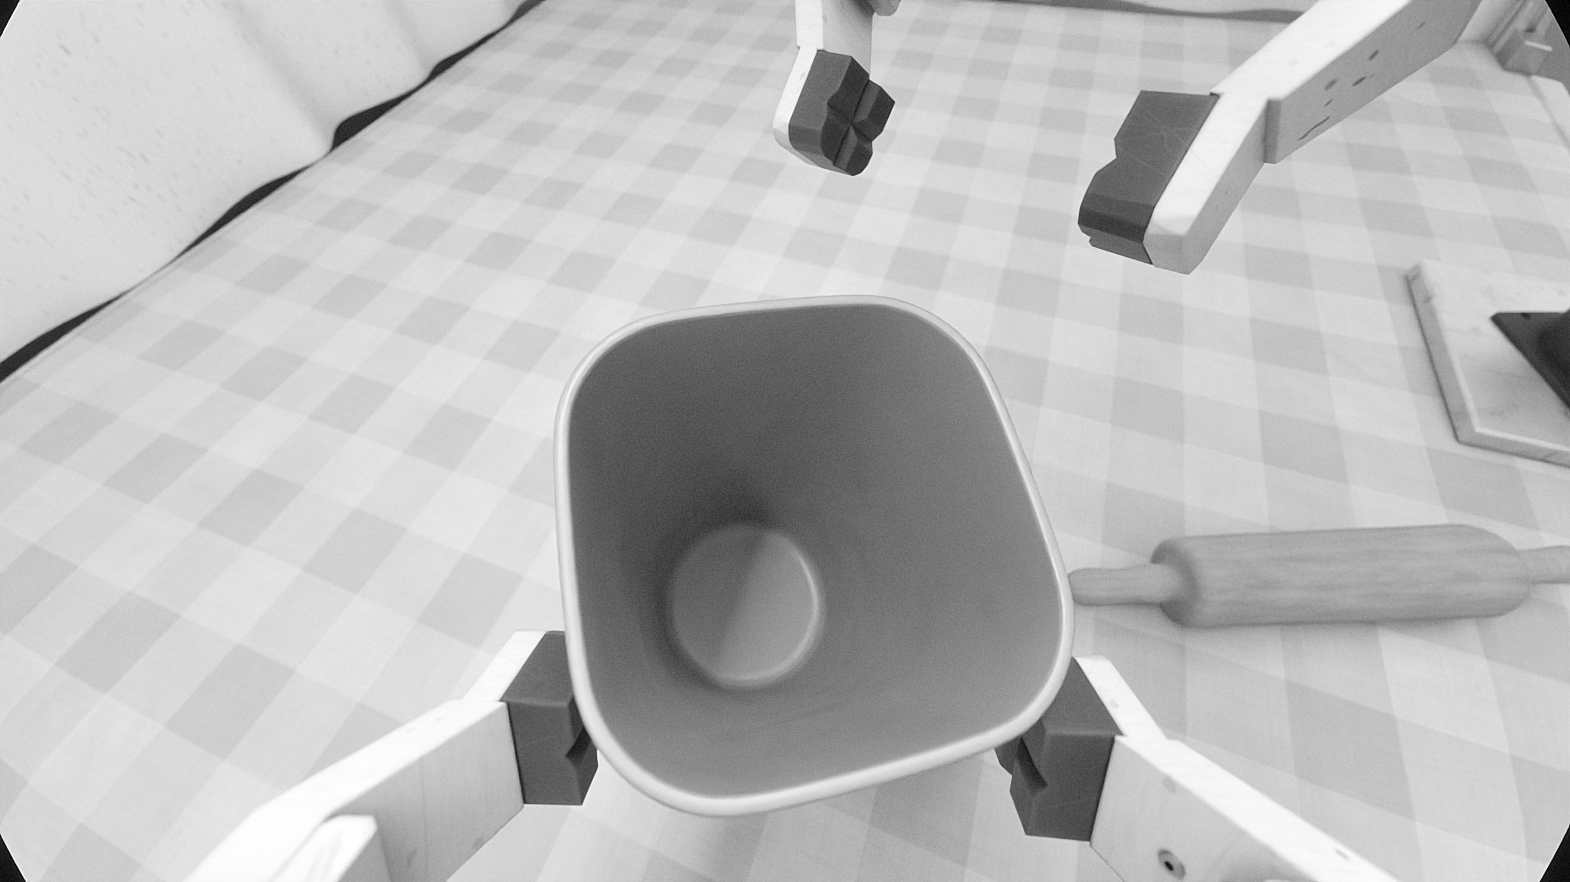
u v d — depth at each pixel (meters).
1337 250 0.421
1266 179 0.472
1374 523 0.305
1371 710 0.257
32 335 0.431
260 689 0.283
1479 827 0.233
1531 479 0.315
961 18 0.667
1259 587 0.250
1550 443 0.312
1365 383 0.355
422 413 0.376
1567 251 0.409
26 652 0.299
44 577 0.323
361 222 0.497
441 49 0.666
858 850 0.236
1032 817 0.075
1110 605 0.287
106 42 0.427
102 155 0.431
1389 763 0.246
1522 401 0.327
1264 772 0.246
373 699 0.278
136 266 0.459
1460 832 0.232
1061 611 0.074
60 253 0.422
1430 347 0.364
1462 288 0.377
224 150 0.506
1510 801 0.237
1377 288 0.398
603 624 0.077
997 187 0.483
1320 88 0.069
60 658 0.297
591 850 0.240
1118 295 0.406
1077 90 0.565
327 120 0.580
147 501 0.347
